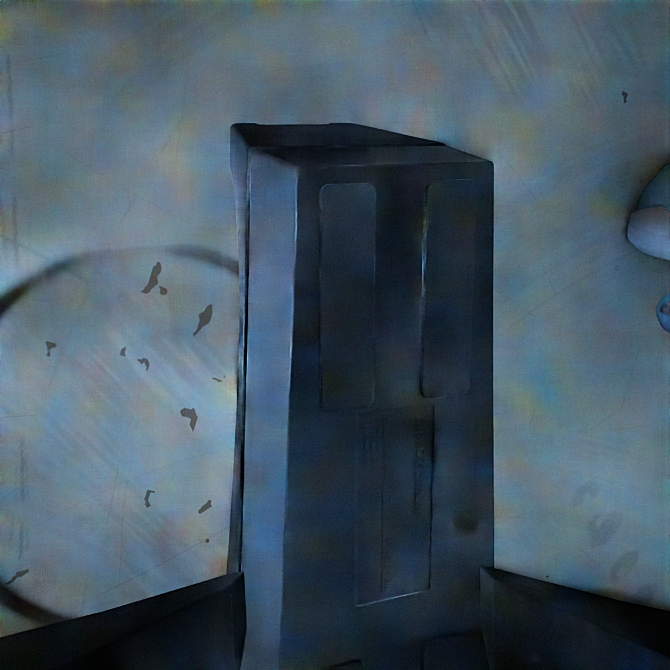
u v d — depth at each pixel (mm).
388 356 188
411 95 248
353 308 181
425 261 185
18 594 234
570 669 105
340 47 237
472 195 186
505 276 272
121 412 235
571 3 261
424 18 244
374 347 186
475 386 198
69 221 219
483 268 192
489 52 254
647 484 313
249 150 192
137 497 241
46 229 218
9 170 212
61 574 238
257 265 190
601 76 270
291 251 175
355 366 184
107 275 226
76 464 233
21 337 221
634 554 318
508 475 289
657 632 92
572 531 304
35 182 215
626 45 271
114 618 108
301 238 174
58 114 213
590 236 281
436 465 198
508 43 256
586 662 100
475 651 213
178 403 240
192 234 232
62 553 237
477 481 204
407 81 246
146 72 219
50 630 102
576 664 103
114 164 221
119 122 219
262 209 186
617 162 279
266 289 187
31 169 214
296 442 183
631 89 275
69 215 219
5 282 217
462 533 205
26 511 231
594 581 313
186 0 219
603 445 302
